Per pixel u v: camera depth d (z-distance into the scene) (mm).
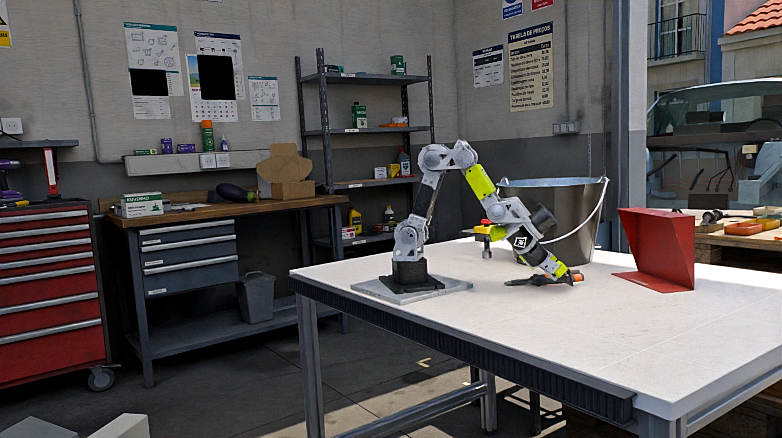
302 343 1775
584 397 841
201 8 3533
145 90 3376
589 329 1059
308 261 4107
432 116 4244
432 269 1652
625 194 3665
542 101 4112
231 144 3707
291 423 2467
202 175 3611
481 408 2280
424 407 2059
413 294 1335
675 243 1331
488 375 2231
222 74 3638
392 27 4389
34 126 3069
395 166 4347
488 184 1318
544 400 2549
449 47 4745
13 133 2980
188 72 3513
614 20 3477
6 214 2610
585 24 3757
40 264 2702
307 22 3962
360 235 4106
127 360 3352
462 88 4768
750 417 1552
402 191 4567
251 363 3210
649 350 942
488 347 1003
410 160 4544
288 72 3905
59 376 3199
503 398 2590
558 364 909
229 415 2581
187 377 3062
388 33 4371
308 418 1809
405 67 4447
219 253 3115
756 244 2216
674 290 1283
